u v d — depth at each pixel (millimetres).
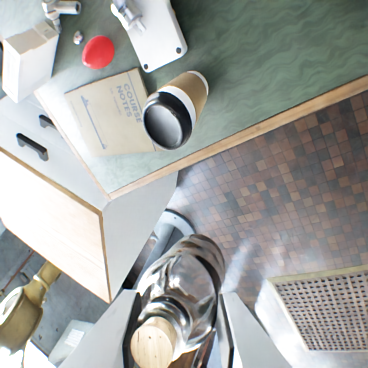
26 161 947
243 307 105
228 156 1516
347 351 2050
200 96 350
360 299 1656
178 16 348
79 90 489
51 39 432
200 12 334
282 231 1645
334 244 1524
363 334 1837
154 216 1557
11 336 1347
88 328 1355
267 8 298
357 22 262
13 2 443
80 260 1153
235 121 401
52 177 926
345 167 1247
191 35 356
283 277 1865
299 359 2438
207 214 1842
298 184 1419
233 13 318
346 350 2037
